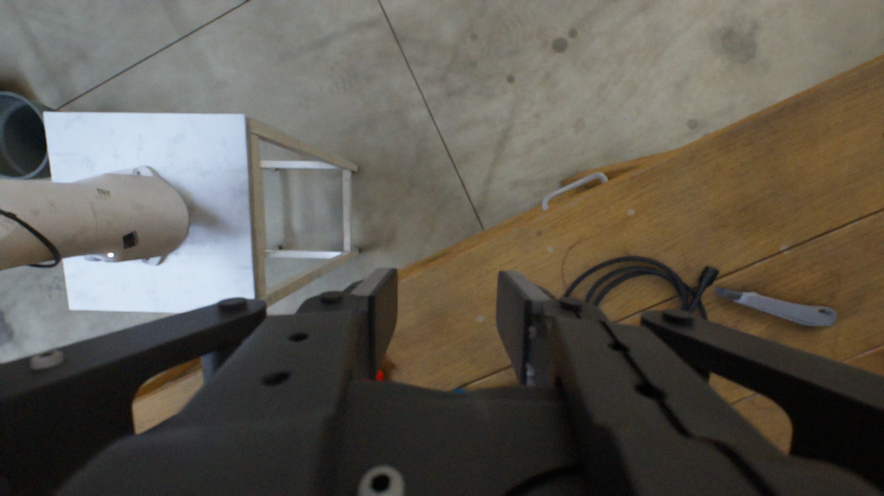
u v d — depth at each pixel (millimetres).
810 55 1184
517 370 79
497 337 405
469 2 1197
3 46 1272
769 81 1200
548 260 390
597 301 388
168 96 1277
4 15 1256
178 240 572
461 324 404
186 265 586
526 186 1278
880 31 1167
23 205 363
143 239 513
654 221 380
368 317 75
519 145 1258
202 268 586
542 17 1196
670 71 1206
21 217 359
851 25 1167
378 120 1263
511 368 410
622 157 1252
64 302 1405
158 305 598
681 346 53
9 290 1406
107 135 560
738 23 1178
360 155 1283
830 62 1185
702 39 1189
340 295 66
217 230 576
